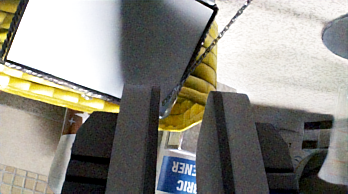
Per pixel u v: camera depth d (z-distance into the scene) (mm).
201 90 199
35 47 131
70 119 456
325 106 367
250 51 275
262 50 269
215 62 218
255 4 208
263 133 59
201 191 63
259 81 337
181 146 325
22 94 295
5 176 531
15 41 127
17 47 128
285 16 213
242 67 312
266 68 302
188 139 330
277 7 206
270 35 242
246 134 53
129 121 52
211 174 54
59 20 131
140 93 58
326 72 281
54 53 134
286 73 303
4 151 539
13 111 558
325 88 316
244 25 237
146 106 55
